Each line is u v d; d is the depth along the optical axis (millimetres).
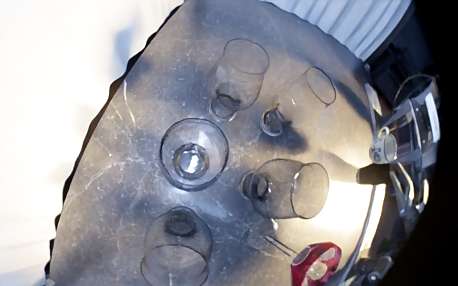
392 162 99
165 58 401
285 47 427
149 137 319
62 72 205
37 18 116
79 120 293
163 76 378
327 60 418
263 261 204
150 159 302
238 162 296
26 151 161
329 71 396
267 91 359
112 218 252
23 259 93
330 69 400
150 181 285
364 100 351
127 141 316
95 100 317
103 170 291
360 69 420
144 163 298
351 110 335
